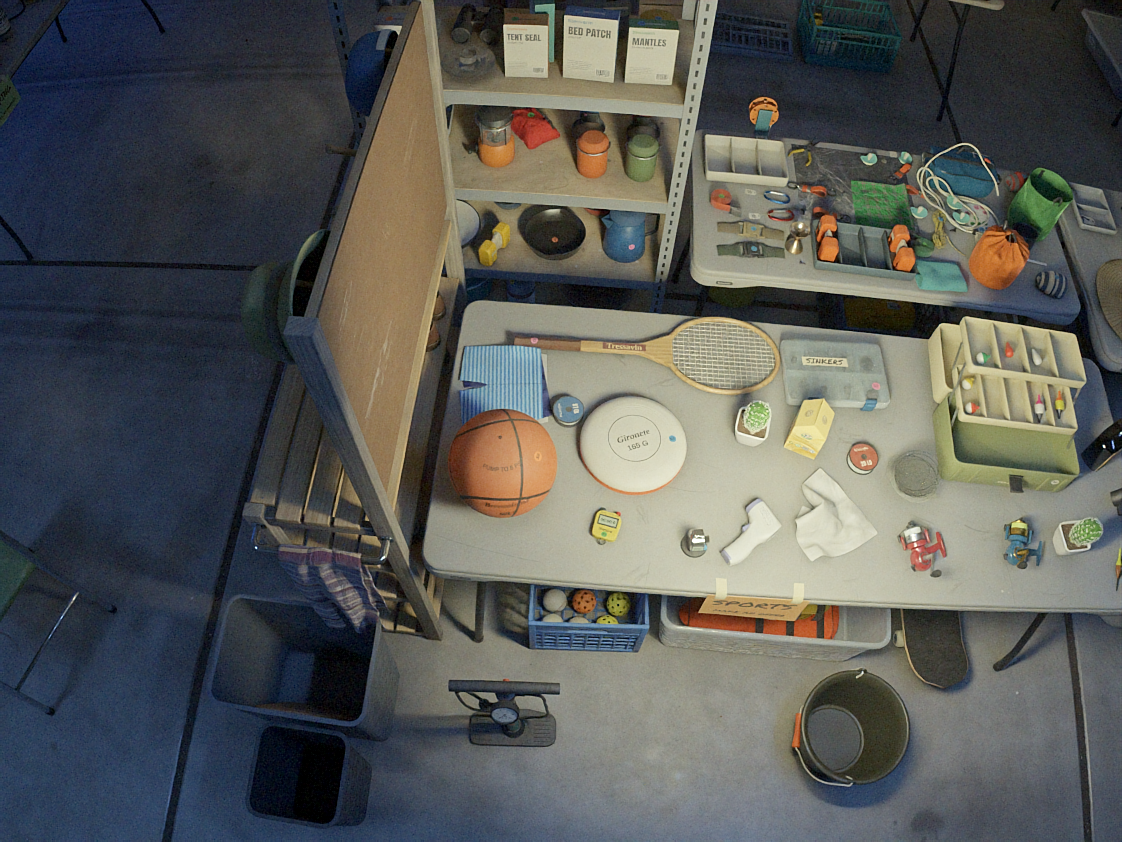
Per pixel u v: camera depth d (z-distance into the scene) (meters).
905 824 2.200
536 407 2.037
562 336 2.151
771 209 2.384
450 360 2.450
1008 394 1.937
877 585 1.816
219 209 3.387
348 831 2.205
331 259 1.222
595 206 2.335
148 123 3.697
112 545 2.629
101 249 3.290
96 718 2.336
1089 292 2.260
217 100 3.763
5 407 2.898
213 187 3.456
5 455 2.794
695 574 1.834
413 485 2.028
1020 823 2.177
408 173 1.635
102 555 2.610
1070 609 1.791
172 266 3.241
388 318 1.591
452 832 2.212
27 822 2.154
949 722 2.348
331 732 1.955
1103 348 2.171
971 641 2.475
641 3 3.782
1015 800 2.214
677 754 2.325
